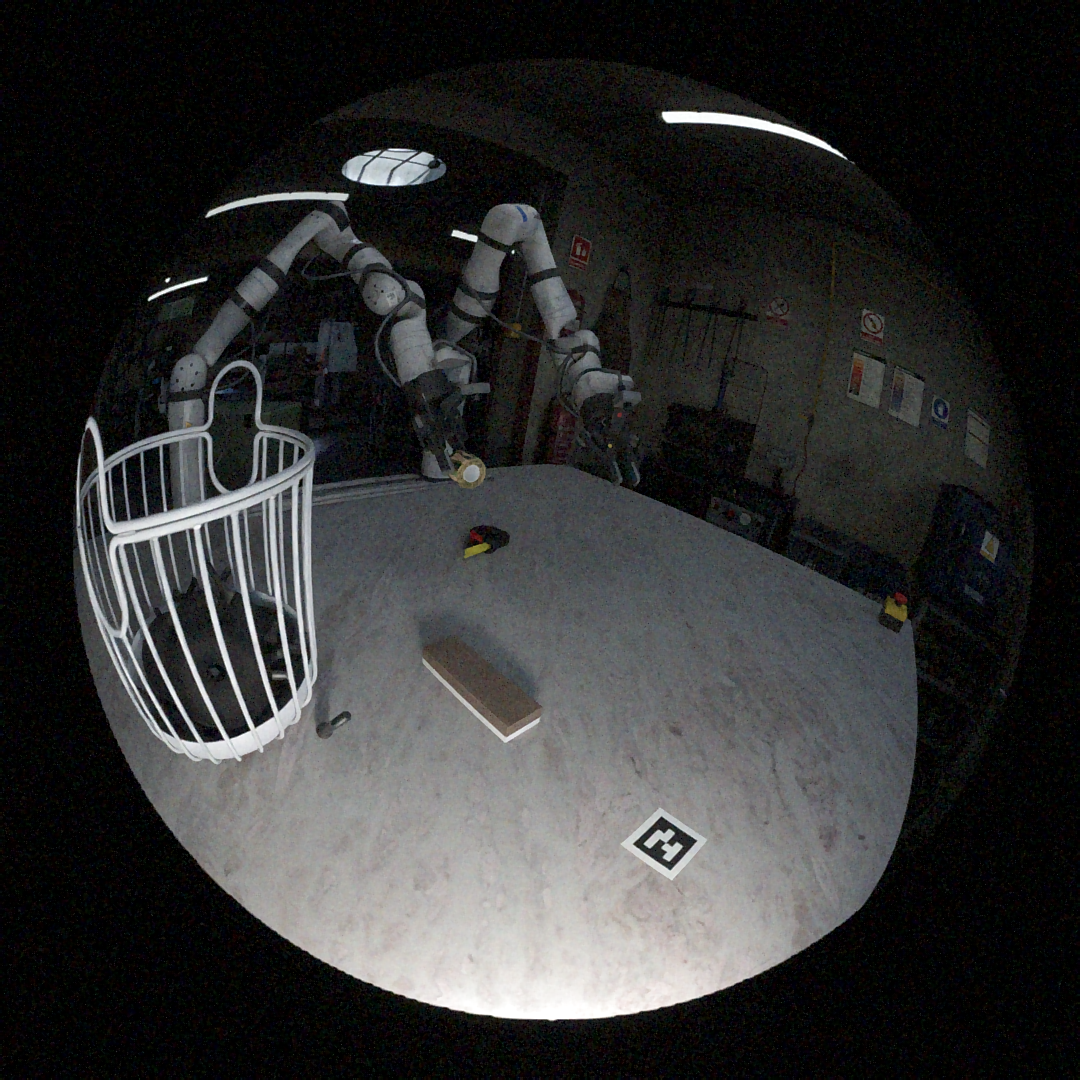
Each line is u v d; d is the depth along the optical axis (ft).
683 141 4.077
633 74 1.943
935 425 4.682
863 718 1.550
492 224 2.132
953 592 3.587
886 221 3.108
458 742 1.263
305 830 0.784
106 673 0.724
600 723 1.460
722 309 7.140
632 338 8.144
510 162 4.756
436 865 0.827
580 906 0.771
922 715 4.384
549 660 1.760
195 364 1.644
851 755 1.319
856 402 5.793
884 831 0.847
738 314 6.800
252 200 4.924
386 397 12.791
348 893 0.647
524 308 6.436
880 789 1.088
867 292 4.929
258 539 2.150
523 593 2.232
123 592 0.468
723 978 0.412
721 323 7.261
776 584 2.928
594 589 2.408
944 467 4.710
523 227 2.149
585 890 0.824
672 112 3.003
